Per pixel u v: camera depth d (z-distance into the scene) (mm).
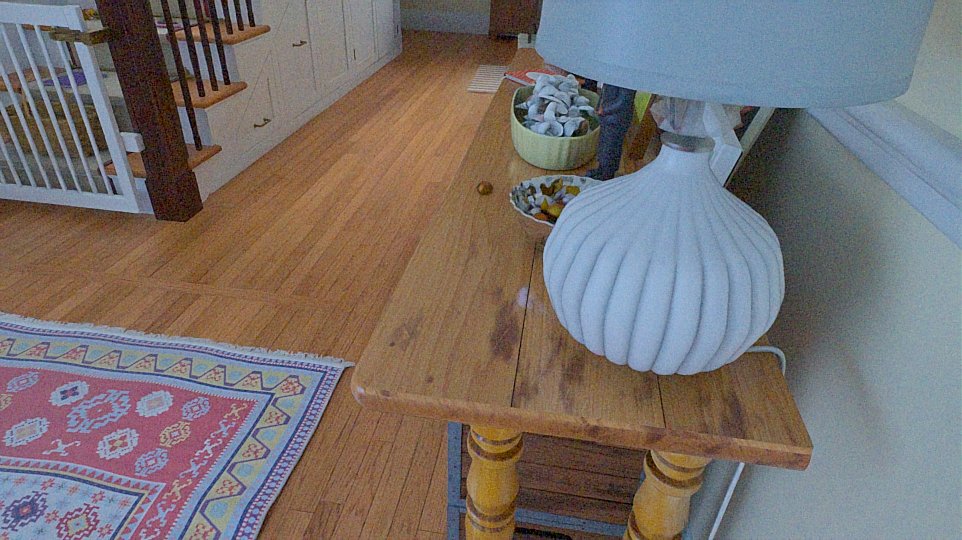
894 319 495
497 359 526
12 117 2208
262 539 1169
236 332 1725
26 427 1376
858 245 566
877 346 515
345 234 2266
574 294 469
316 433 1408
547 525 950
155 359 1595
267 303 1856
